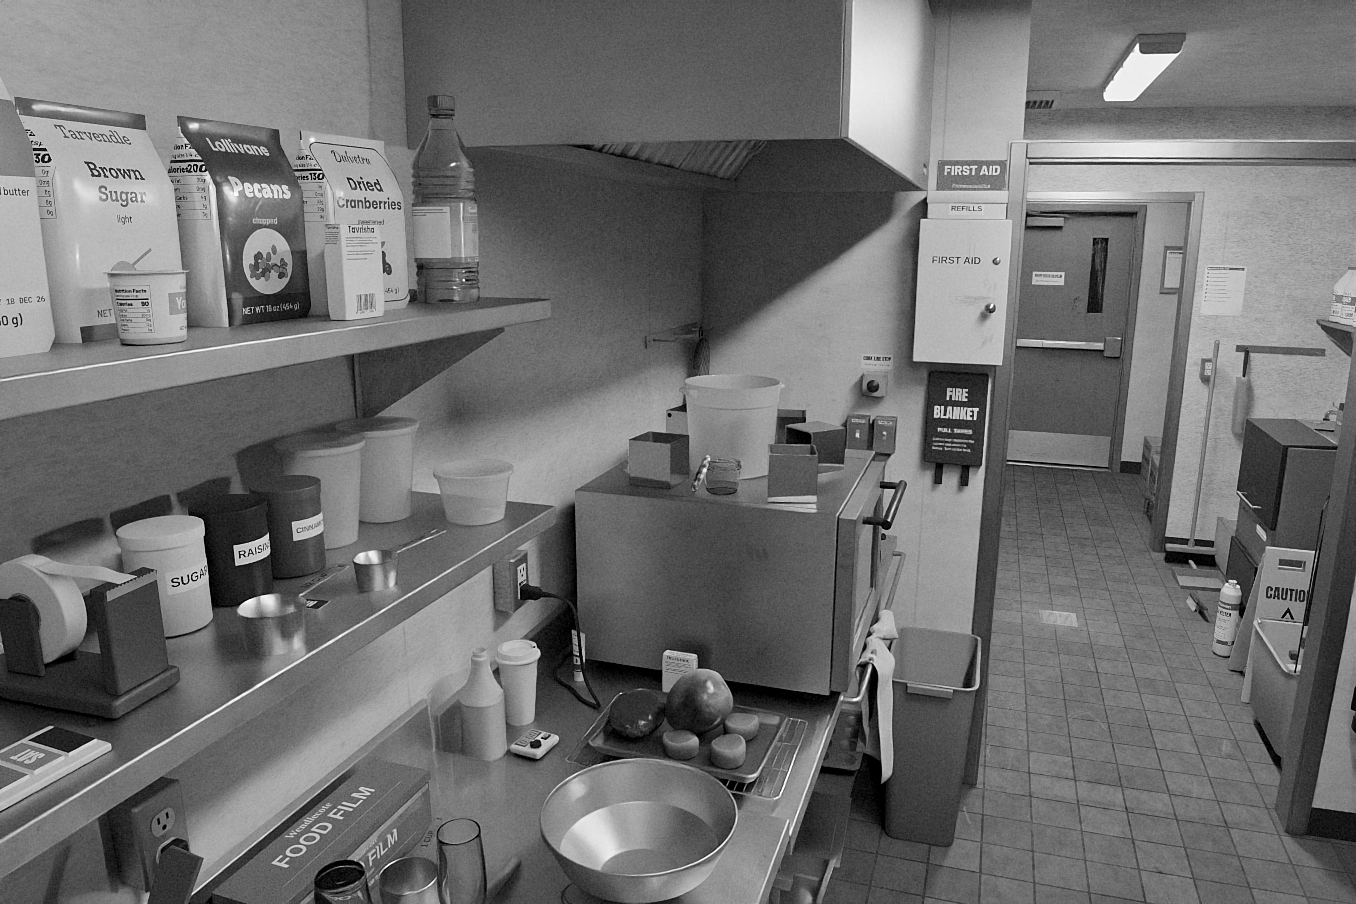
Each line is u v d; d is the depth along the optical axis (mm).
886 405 2990
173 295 797
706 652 1987
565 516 2208
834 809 2644
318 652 947
